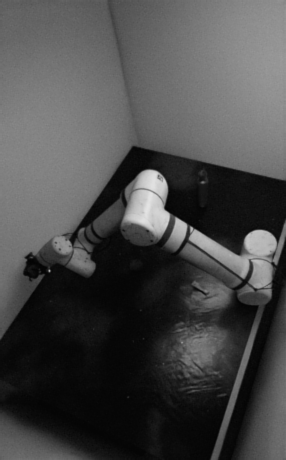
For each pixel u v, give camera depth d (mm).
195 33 1345
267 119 1569
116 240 1570
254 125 1628
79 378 1249
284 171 1820
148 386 1216
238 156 1855
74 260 1209
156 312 1365
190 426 1137
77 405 1200
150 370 1245
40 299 1436
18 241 1347
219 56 1390
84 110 1464
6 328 1466
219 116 1663
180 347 1282
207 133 1794
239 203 1631
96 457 1405
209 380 1211
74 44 1269
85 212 1769
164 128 1888
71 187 1569
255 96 1488
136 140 2056
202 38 1352
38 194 1365
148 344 1297
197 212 1621
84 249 1254
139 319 1354
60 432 1562
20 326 1377
